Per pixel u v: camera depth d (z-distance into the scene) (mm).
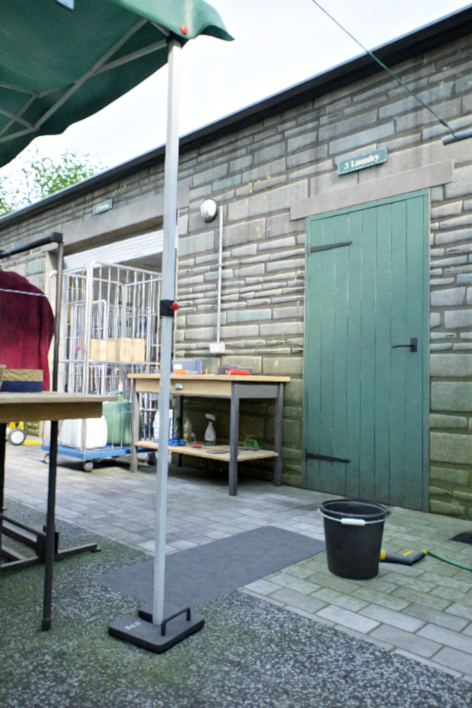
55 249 6701
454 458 3130
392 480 3391
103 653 1505
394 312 3444
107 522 2869
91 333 8249
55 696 1298
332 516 2146
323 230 3862
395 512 3228
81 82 2144
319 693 1336
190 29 1745
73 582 2017
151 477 4184
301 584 2053
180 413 4728
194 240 4838
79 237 6240
